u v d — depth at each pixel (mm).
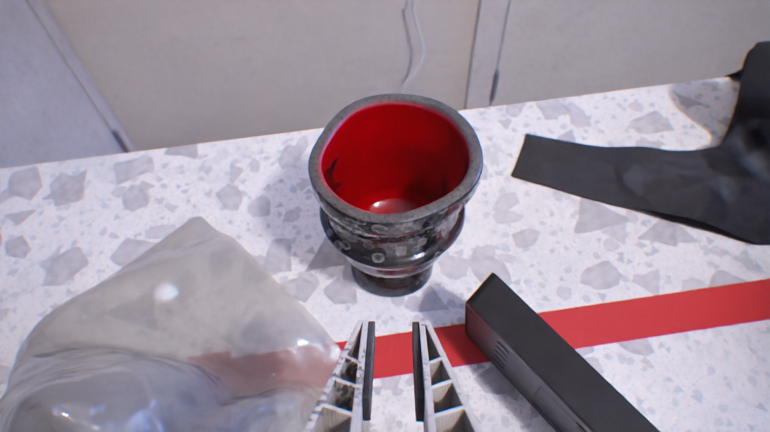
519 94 1377
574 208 365
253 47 1167
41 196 390
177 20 1093
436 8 1135
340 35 1165
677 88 428
